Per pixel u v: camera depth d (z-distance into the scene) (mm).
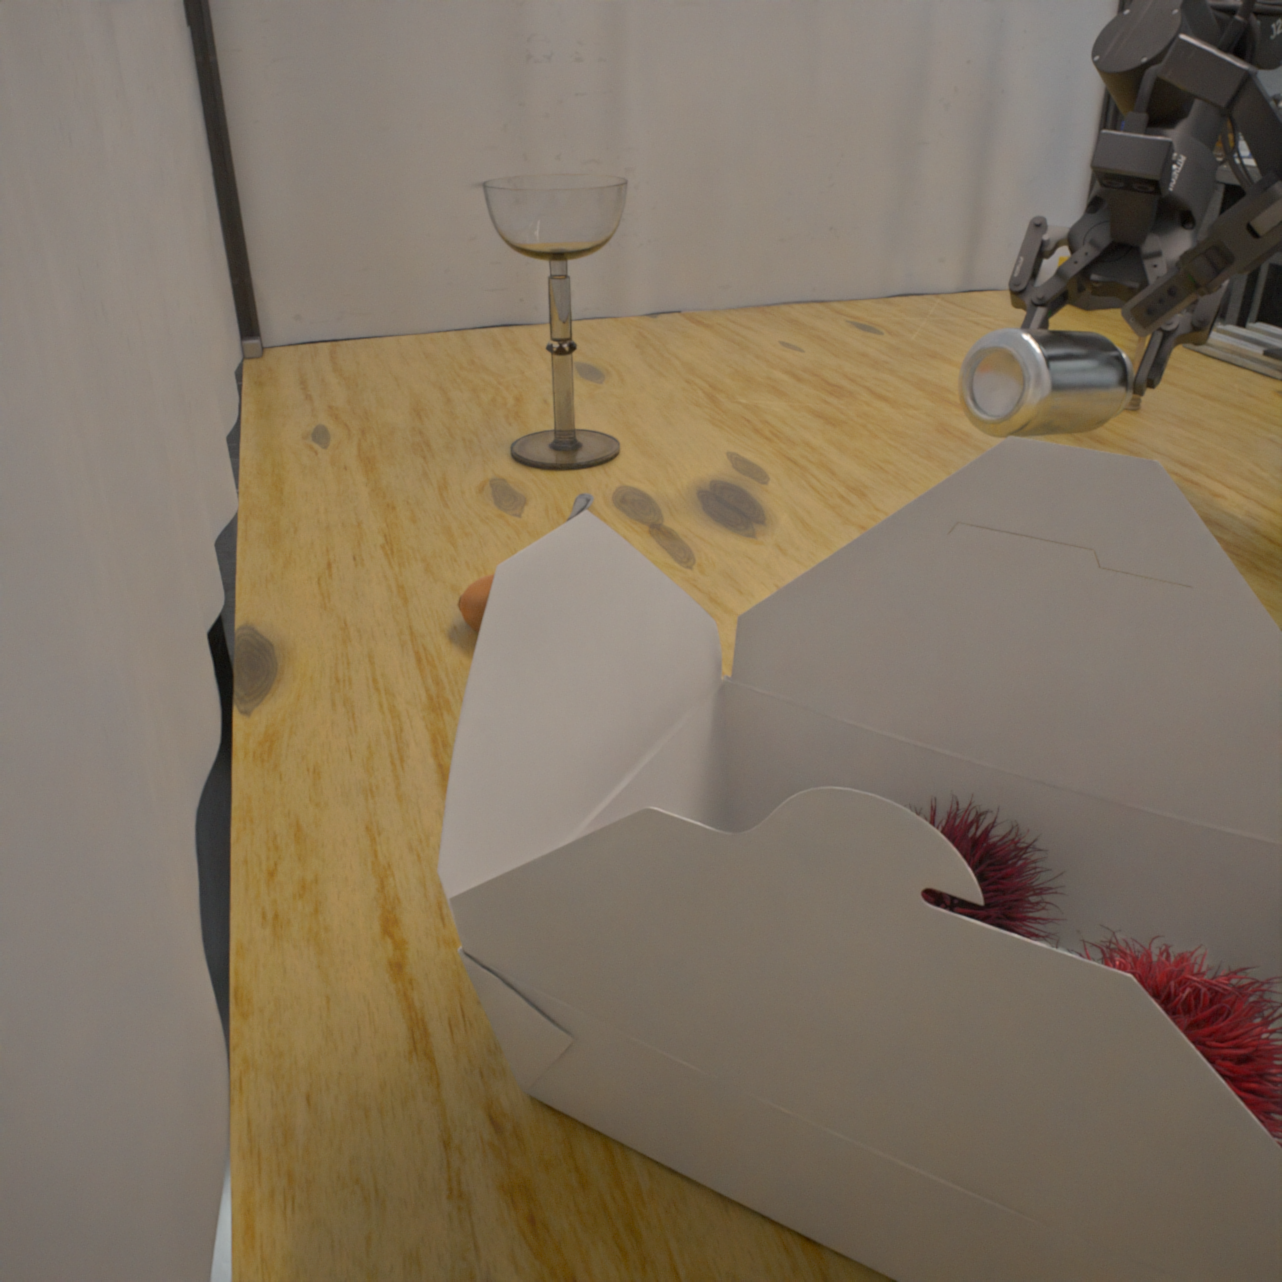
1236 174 959
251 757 466
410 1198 285
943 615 346
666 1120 274
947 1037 195
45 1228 180
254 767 460
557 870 231
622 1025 256
